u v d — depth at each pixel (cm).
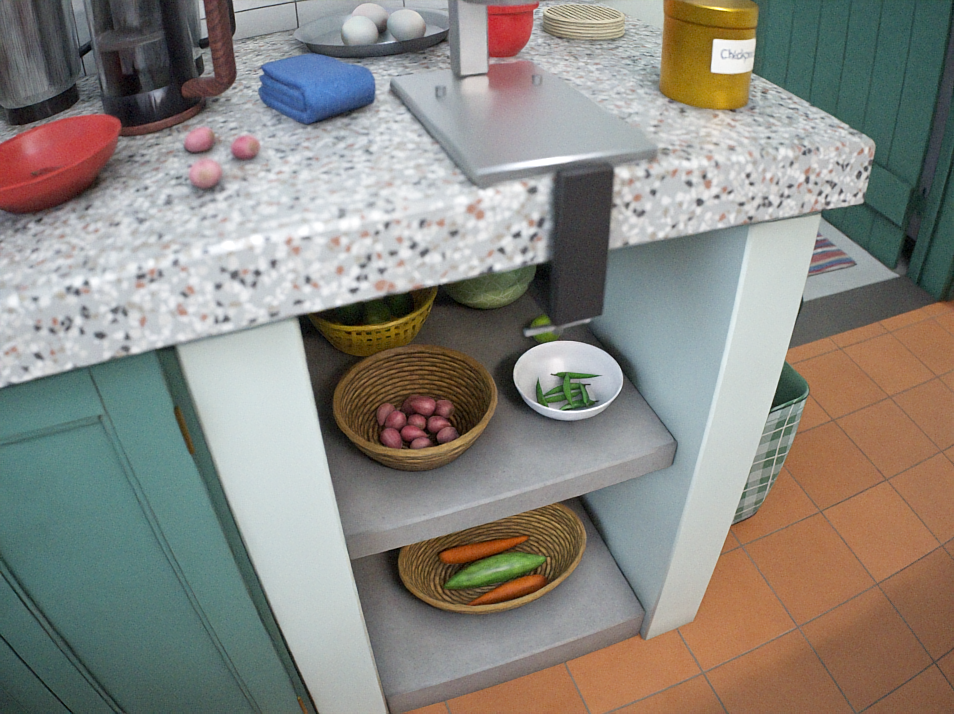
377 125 62.1
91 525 62.2
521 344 107.5
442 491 86.6
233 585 71.7
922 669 101.8
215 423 60.9
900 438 145.4
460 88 65.5
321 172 55.0
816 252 206.1
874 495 133.8
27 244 49.7
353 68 62.9
